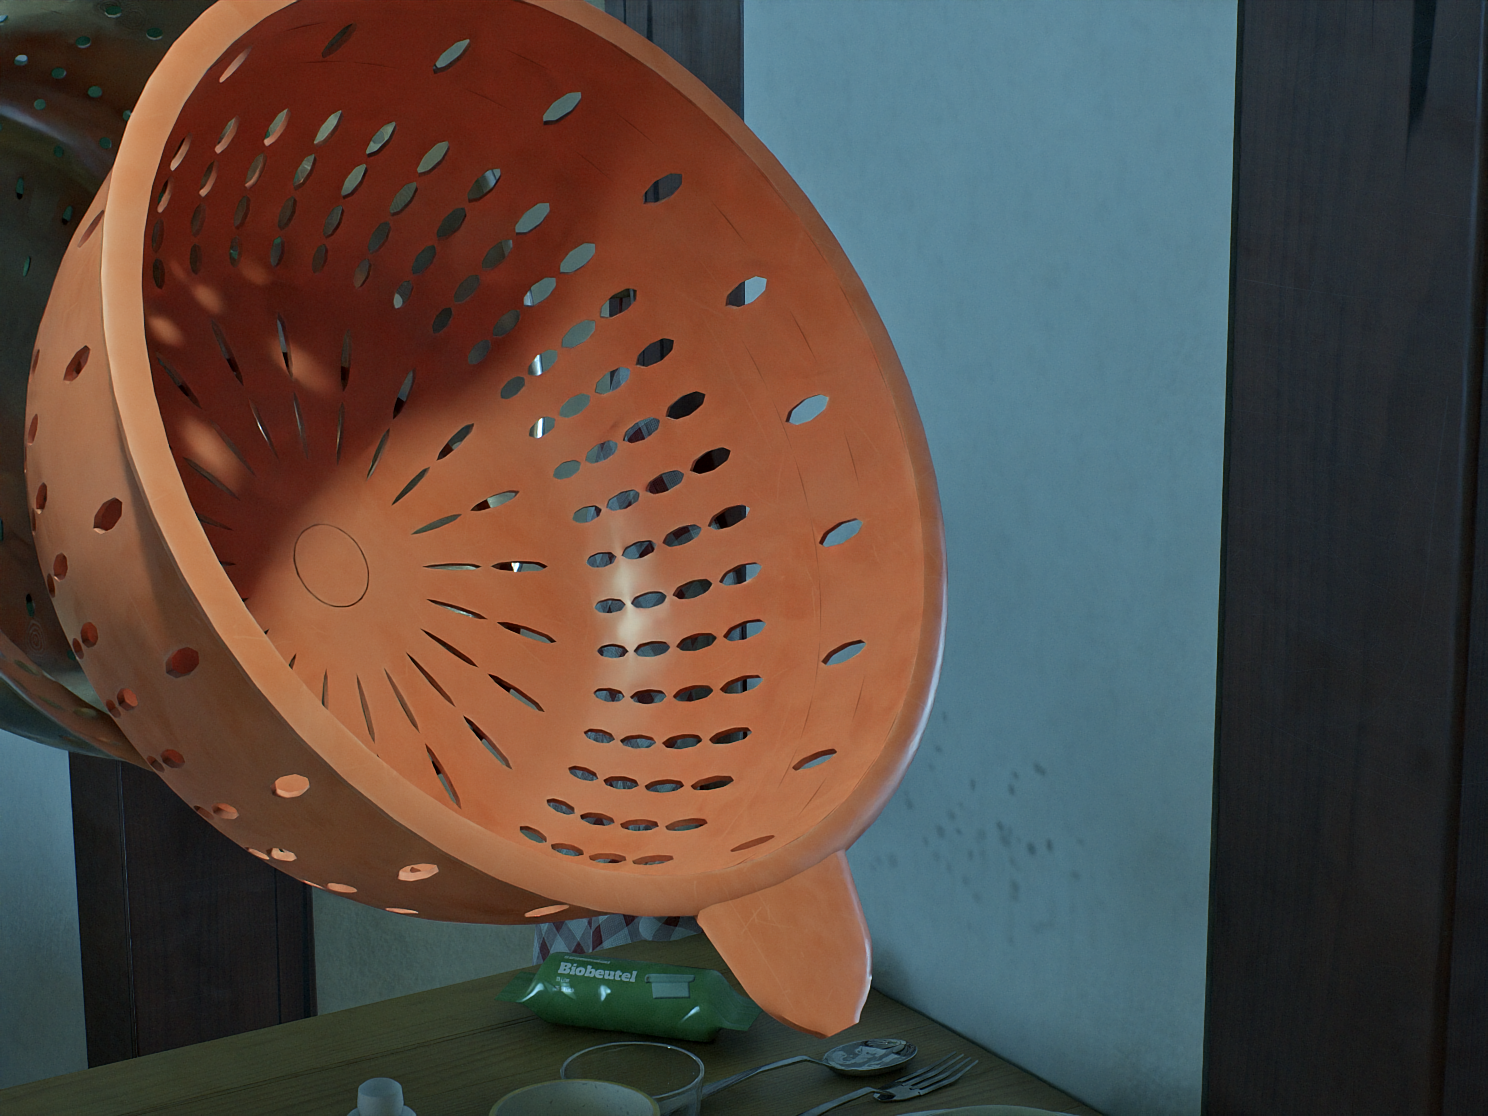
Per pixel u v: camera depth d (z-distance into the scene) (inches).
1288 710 68.64
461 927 139.02
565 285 37.81
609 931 87.69
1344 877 67.89
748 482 37.58
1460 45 61.75
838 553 36.65
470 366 37.94
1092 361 72.51
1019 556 75.81
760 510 37.46
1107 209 71.31
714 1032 79.26
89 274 30.79
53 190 38.63
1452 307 62.93
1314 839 68.52
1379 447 65.20
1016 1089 77.21
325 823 30.65
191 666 33.87
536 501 37.92
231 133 34.94
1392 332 64.42
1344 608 66.73
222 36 31.71
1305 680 68.05
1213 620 70.28
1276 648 68.68
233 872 130.20
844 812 33.31
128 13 37.95
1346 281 65.31
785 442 37.31
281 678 29.22
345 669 35.26
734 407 37.63
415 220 37.19
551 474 38.13
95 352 30.26
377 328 37.31
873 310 36.60
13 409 37.72
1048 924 76.89
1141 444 71.48
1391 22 63.21
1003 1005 78.90
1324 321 66.02
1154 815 72.94
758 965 31.72
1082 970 76.02
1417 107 62.95
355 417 36.68
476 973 139.93
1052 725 75.66
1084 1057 76.43
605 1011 79.86
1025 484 75.22
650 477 38.08
